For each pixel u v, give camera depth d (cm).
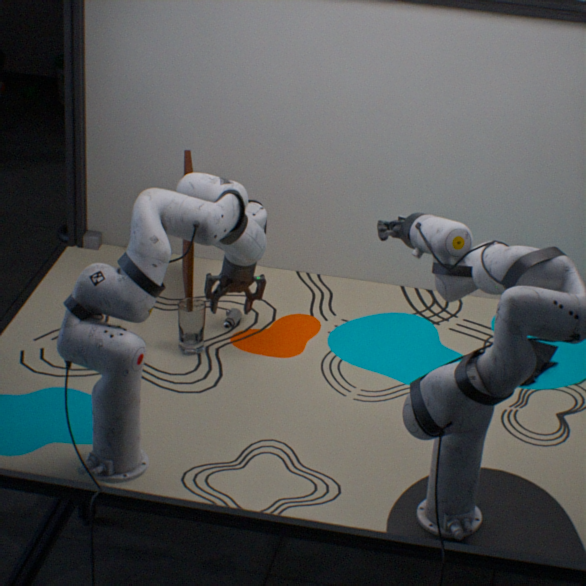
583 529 296.0
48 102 701.4
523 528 295.4
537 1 334.8
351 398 333.2
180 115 369.4
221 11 354.8
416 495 303.3
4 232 584.7
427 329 361.3
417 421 275.7
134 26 360.8
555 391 340.0
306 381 338.3
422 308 370.0
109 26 362.0
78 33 360.1
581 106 348.4
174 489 300.7
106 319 357.4
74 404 325.2
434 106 355.5
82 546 421.1
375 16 348.0
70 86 367.1
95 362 291.1
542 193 360.4
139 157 377.0
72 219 384.4
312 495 301.5
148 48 362.8
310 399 332.0
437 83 352.7
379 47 351.4
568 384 342.9
